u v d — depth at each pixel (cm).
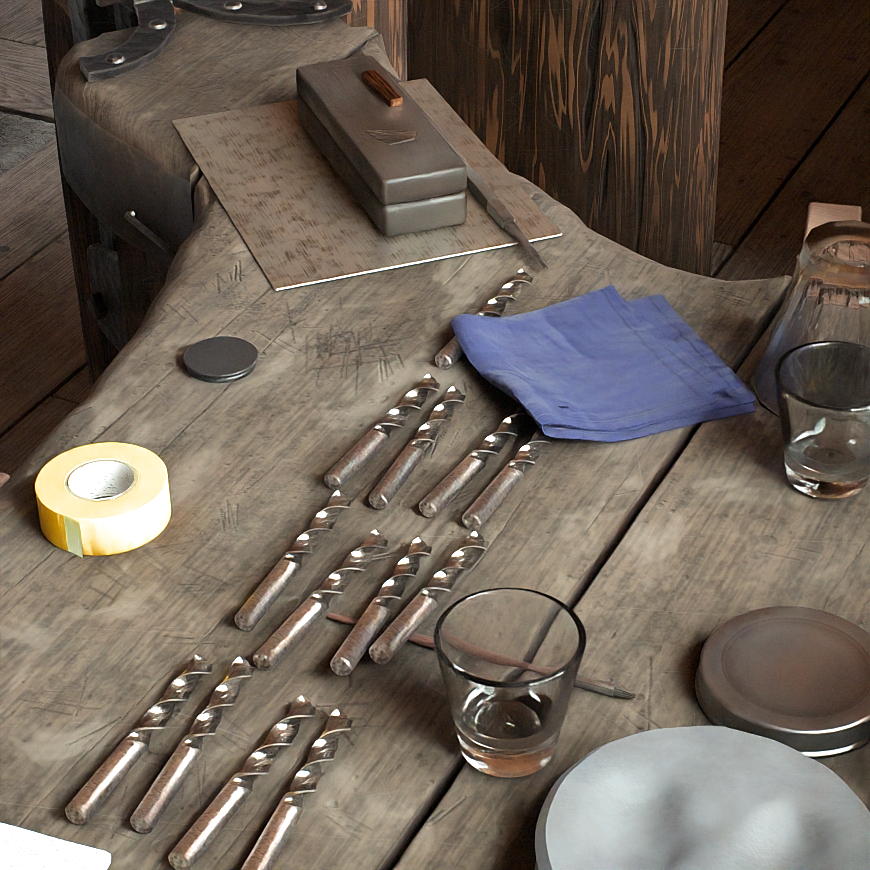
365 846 80.3
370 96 126.9
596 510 98.2
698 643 90.2
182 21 146.8
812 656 87.3
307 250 119.0
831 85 323.6
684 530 96.9
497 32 217.1
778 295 114.8
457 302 114.3
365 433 103.7
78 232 202.4
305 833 80.9
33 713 86.8
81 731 85.9
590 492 99.4
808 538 96.3
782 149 305.4
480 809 81.9
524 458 100.2
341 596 93.0
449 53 221.8
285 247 119.3
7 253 281.6
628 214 230.6
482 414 105.1
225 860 79.8
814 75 326.7
